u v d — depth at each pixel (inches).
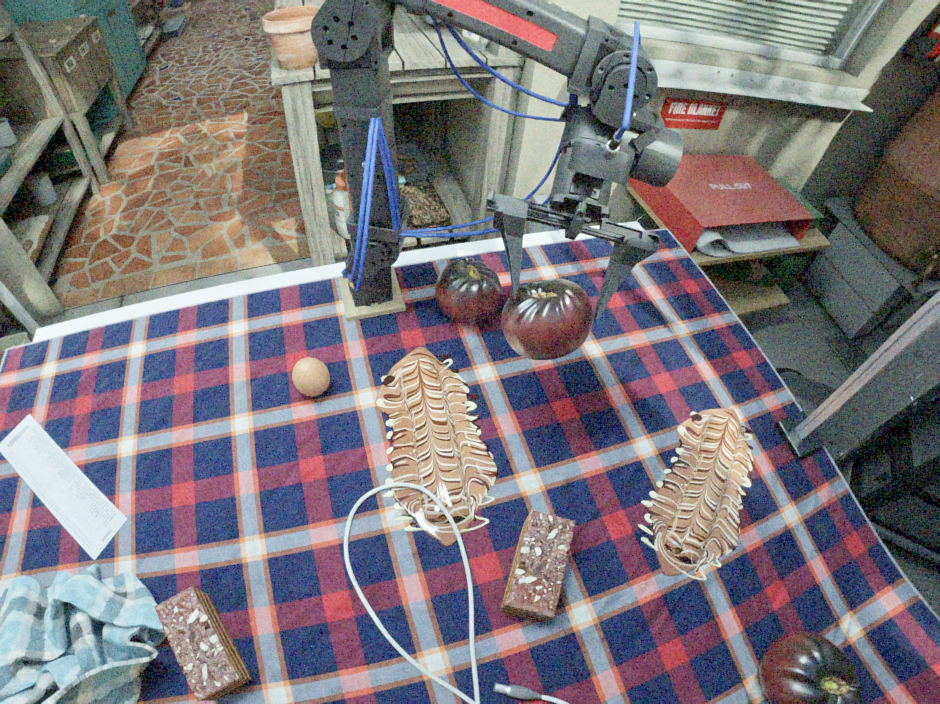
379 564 18.47
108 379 22.64
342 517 19.55
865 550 18.98
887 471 43.36
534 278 28.89
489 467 21.28
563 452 22.02
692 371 25.34
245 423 21.86
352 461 21.14
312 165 46.47
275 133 97.57
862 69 49.81
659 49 42.87
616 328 26.88
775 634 16.77
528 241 31.16
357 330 25.66
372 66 15.88
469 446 21.86
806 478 21.49
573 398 23.86
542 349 17.54
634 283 29.28
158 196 82.75
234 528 18.79
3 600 15.28
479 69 43.74
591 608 17.74
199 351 24.17
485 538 19.40
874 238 61.50
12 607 14.05
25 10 76.81
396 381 23.75
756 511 20.40
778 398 24.54
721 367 25.65
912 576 46.20
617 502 20.61
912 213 54.50
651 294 28.79
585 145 13.97
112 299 66.27
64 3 77.78
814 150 60.34
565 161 17.34
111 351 23.74
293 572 17.95
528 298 17.88
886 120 58.65
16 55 63.00
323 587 17.70
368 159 17.32
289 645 16.17
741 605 17.66
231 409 22.25
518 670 16.19
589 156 14.07
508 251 18.71
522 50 14.87
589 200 16.85
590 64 14.68
